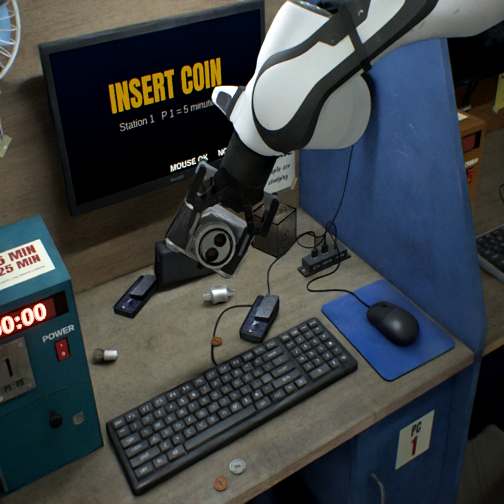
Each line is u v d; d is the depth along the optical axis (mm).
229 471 918
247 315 1178
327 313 1191
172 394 1011
